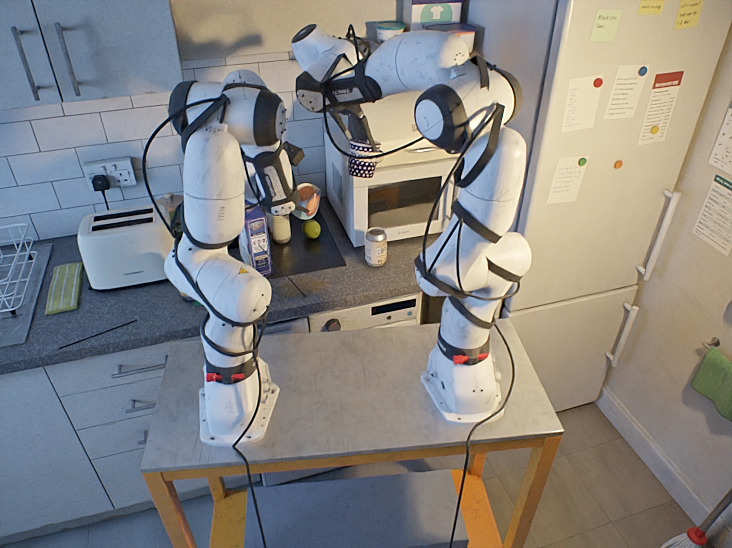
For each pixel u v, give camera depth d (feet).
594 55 4.558
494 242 3.397
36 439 5.154
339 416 4.058
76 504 5.830
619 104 4.921
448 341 4.019
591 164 5.228
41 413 4.997
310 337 4.762
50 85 4.288
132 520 6.472
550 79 4.643
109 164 5.680
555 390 7.276
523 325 6.296
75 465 5.498
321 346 4.669
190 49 5.404
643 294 6.649
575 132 4.956
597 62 4.605
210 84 3.248
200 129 3.181
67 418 5.122
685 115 5.232
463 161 3.363
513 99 3.189
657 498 6.658
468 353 3.961
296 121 6.138
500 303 6.110
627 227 5.886
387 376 4.383
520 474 6.968
